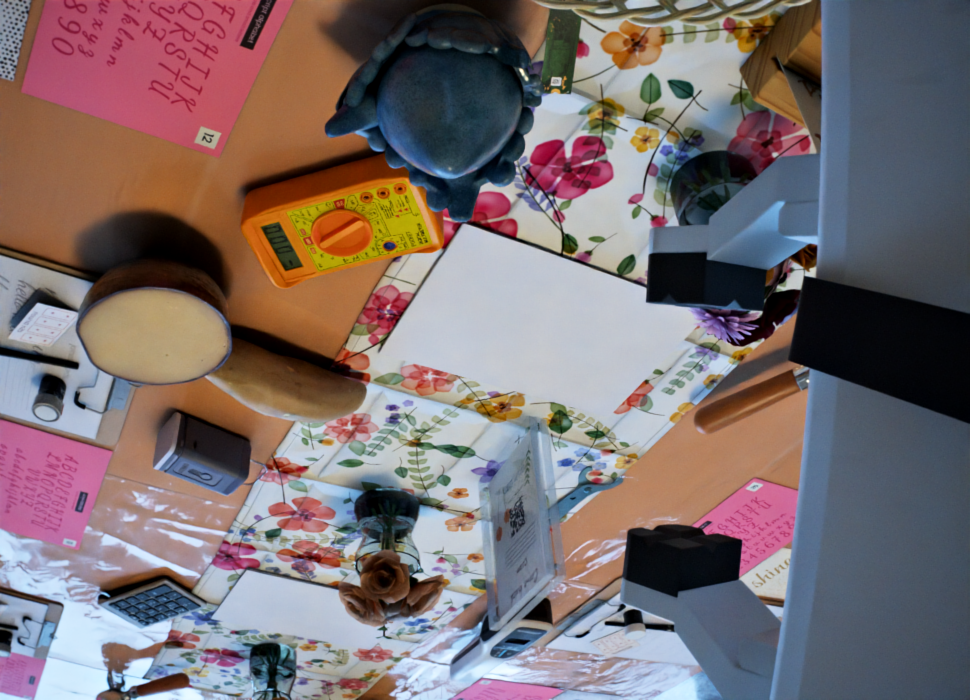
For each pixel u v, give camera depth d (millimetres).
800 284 810
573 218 735
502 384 882
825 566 130
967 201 113
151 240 717
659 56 622
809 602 132
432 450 964
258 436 928
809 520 134
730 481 1060
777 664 138
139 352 717
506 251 751
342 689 1482
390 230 689
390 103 536
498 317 810
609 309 813
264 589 1172
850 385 128
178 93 613
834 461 130
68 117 617
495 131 536
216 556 1110
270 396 791
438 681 1478
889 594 121
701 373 898
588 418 941
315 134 655
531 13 592
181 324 698
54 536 1059
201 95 617
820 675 129
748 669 150
